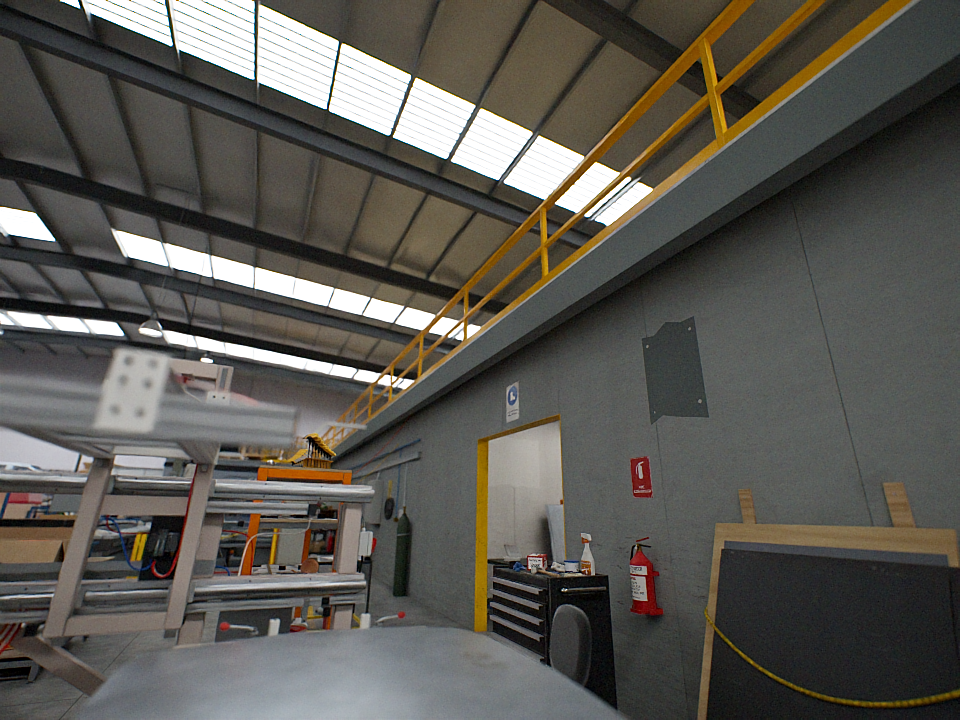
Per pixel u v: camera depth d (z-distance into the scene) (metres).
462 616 5.749
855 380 2.259
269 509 2.432
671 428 3.238
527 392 5.141
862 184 2.366
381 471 10.688
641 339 3.643
